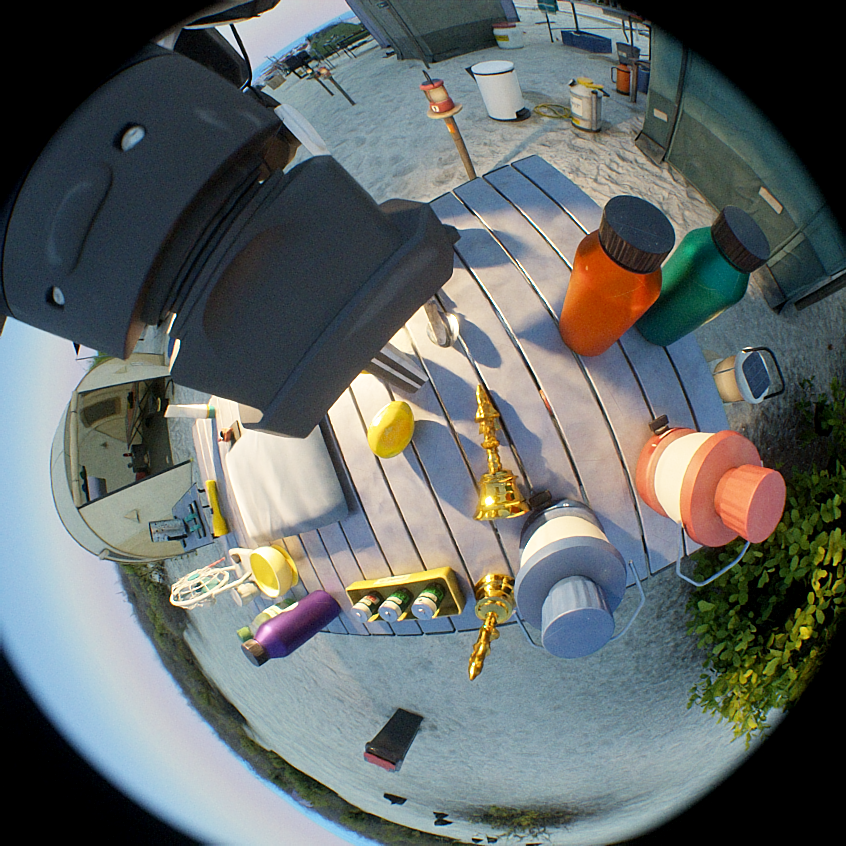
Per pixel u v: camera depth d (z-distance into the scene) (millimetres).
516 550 319
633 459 258
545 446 306
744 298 474
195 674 4488
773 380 429
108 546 1424
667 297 160
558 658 865
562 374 295
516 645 960
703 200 461
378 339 94
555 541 191
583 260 142
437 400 363
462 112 976
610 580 159
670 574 683
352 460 420
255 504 497
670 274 141
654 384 244
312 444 422
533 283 304
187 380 62
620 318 156
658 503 208
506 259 316
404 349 380
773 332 395
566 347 291
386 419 330
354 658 1373
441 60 950
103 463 2756
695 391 216
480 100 908
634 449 257
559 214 276
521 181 293
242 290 55
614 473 269
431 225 75
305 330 77
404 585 382
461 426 349
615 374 266
